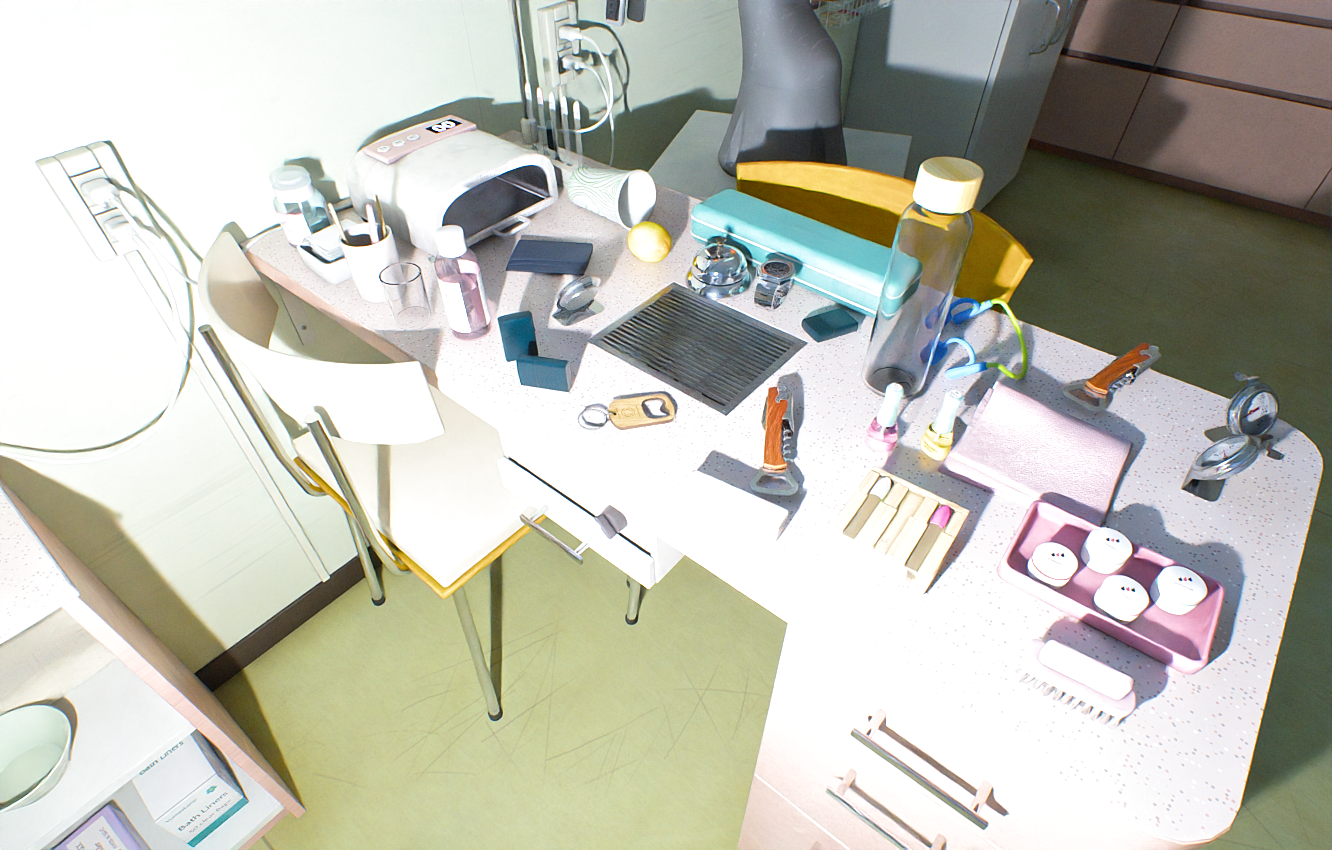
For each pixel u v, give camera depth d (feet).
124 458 3.272
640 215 3.343
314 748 4.022
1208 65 7.911
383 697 4.231
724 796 3.834
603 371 2.579
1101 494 2.133
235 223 3.183
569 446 2.313
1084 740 1.641
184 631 3.942
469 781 3.894
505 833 3.711
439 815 3.773
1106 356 2.629
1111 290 7.212
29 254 2.670
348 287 2.969
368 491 3.414
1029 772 1.641
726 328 2.771
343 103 3.311
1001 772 1.764
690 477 2.107
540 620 4.589
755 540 2.045
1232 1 7.508
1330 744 4.016
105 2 2.515
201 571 3.853
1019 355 2.635
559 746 4.025
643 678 4.309
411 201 3.010
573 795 3.841
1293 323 6.808
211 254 2.879
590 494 2.426
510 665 4.371
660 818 3.759
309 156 3.300
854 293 2.753
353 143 3.433
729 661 4.384
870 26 6.559
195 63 2.800
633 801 3.818
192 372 3.334
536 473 2.623
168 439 3.390
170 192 2.933
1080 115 8.950
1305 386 6.166
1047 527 2.053
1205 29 7.764
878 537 1.931
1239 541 2.036
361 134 3.443
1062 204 8.494
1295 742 4.024
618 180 3.142
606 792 3.851
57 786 2.762
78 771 2.802
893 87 6.729
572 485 2.478
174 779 3.359
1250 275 7.397
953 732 1.747
